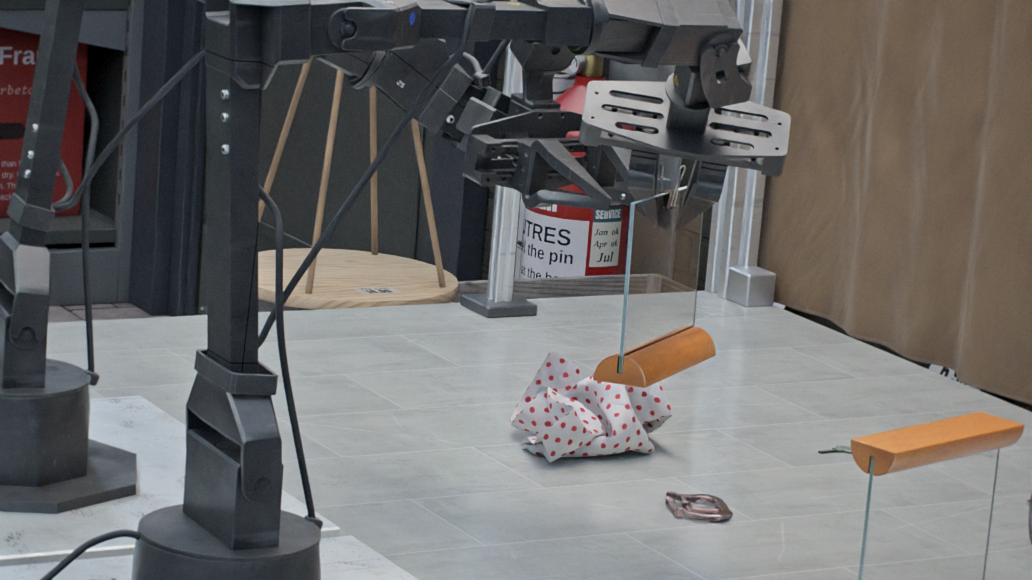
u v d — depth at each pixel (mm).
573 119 2442
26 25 5996
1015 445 2839
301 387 2843
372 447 2663
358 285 3655
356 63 2447
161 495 2423
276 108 5748
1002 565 2469
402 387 2871
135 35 6090
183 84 6024
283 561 2037
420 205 5273
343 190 5523
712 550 2448
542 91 2440
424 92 2058
